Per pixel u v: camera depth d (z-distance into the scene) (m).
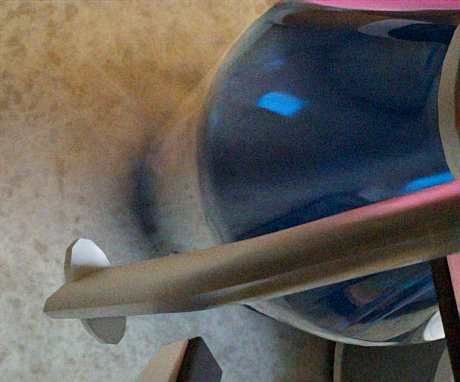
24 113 0.352
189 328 0.360
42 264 0.353
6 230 0.352
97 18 0.355
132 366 0.357
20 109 0.352
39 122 0.353
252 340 0.363
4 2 0.351
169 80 0.358
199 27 0.359
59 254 0.354
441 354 0.260
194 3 0.359
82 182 0.355
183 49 0.358
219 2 0.360
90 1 0.354
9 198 0.352
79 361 0.355
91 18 0.354
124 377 0.357
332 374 0.366
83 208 0.355
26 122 0.352
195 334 0.360
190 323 0.360
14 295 0.352
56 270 0.354
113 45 0.355
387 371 0.295
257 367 0.363
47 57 0.353
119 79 0.356
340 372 0.344
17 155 0.352
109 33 0.355
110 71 0.355
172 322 0.359
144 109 0.357
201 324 0.360
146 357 0.358
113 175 0.356
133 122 0.357
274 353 0.364
